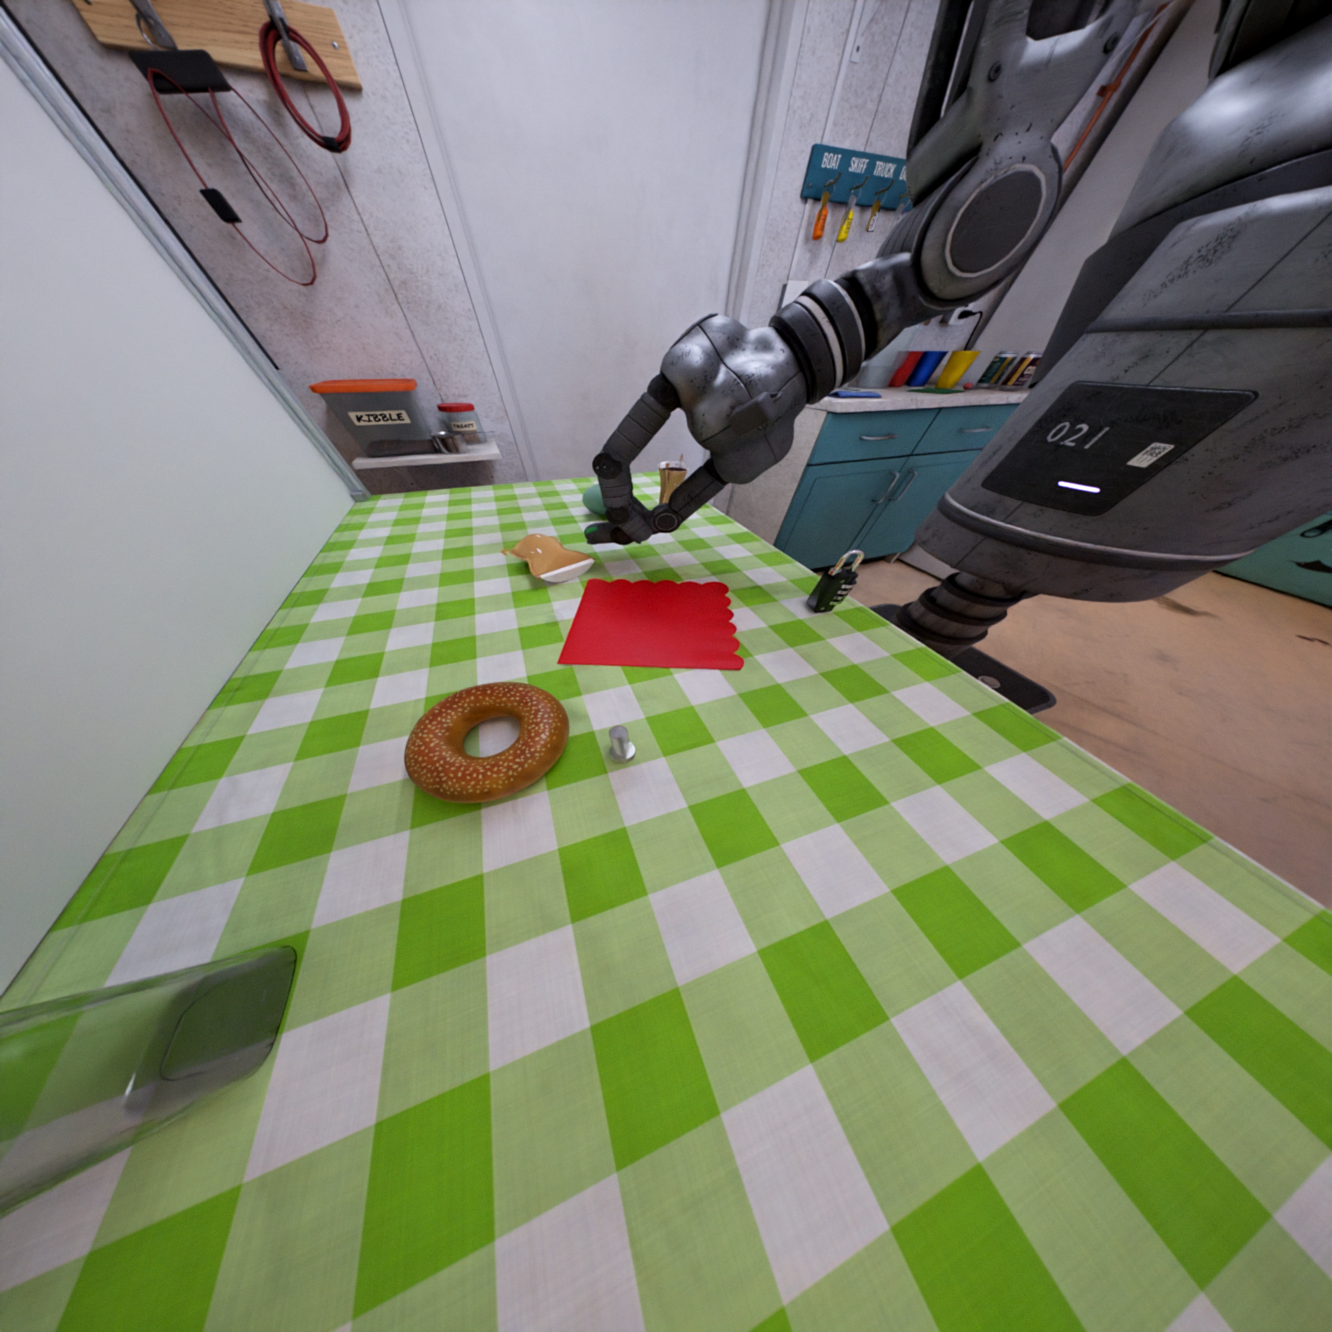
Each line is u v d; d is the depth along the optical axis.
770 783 0.216
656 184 0.814
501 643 0.317
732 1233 0.106
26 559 0.194
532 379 1.045
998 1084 0.128
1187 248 0.300
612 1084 0.128
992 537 0.479
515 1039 0.136
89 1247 0.105
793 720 0.253
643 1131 0.120
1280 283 0.264
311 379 0.855
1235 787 0.912
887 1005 0.143
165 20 0.501
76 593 0.210
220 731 0.244
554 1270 0.102
